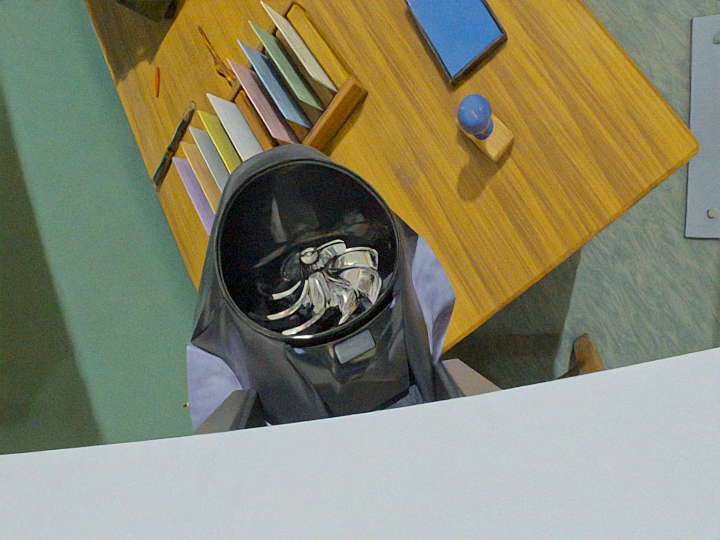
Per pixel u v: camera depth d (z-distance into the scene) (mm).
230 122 490
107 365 492
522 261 388
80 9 837
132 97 713
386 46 452
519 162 385
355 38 472
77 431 425
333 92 452
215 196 507
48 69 672
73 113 667
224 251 101
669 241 878
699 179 834
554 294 1010
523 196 385
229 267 102
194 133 508
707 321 844
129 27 714
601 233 950
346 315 91
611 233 939
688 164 845
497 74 392
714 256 834
